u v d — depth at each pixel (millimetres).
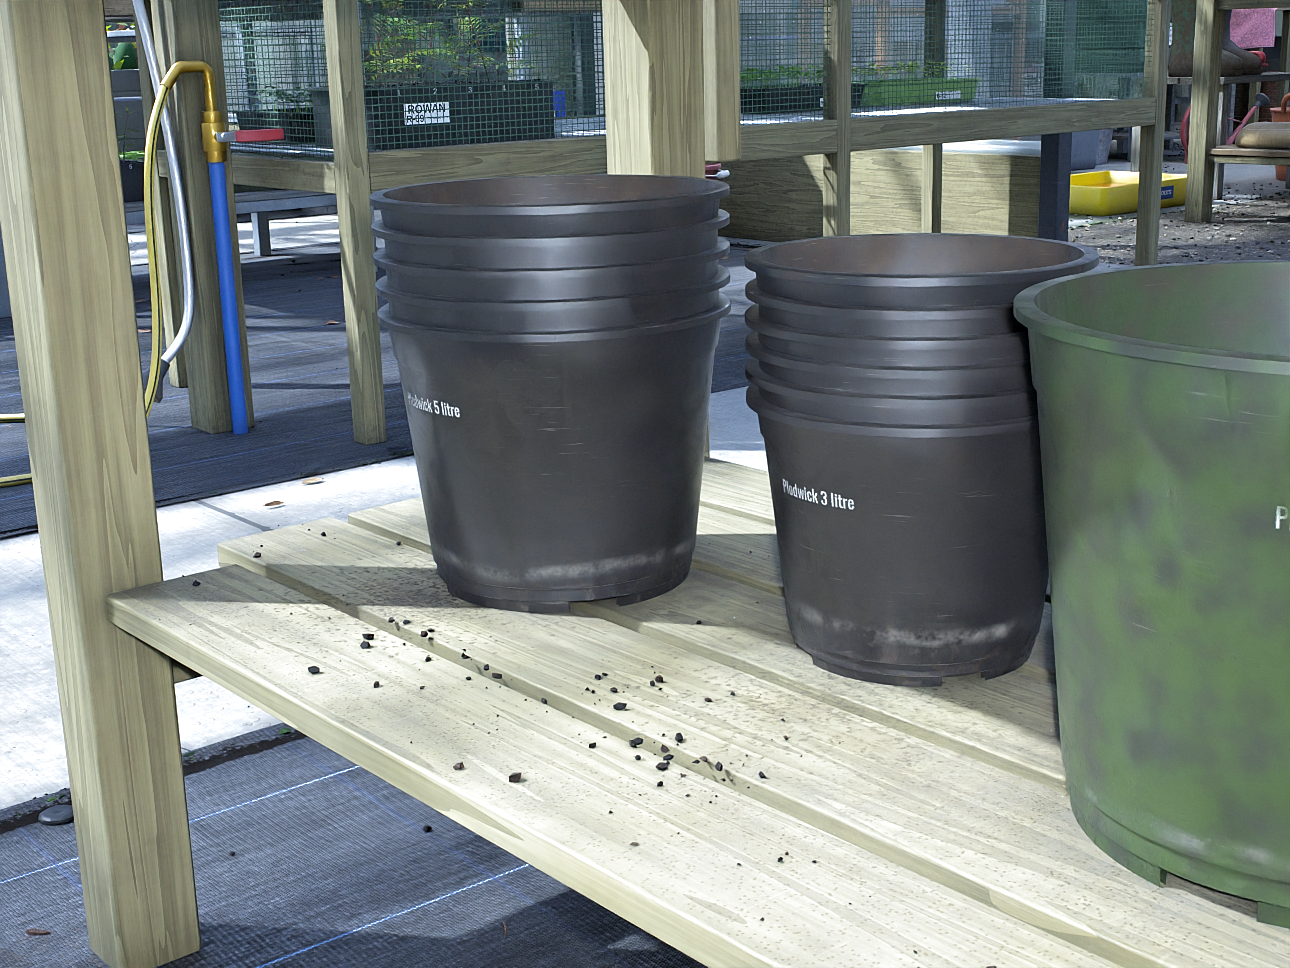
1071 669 710
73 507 1070
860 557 883
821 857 718
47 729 1594
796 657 950
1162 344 606
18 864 1326
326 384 3200
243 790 1449
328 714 885
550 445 992
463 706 892
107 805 1123
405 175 2656
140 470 1096
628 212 960
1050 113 3711
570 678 927
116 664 1109
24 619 1907
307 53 7787
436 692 912
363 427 2694
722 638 983
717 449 2619
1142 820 681
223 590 1094
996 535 874
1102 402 640
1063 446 678
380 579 1108
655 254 978
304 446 2702
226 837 1363
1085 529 672
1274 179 7000
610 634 995
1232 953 636
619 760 820
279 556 1164
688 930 673
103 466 1079
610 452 1001
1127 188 5812
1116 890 684
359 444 2707
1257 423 589
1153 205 4037
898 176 4840
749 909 676
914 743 831
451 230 965
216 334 2773
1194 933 650
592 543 1018
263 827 1379
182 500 2386
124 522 1095
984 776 792
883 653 898
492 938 1200
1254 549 607
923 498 860
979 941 648
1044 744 826
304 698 908
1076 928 660
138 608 1062
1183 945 642
